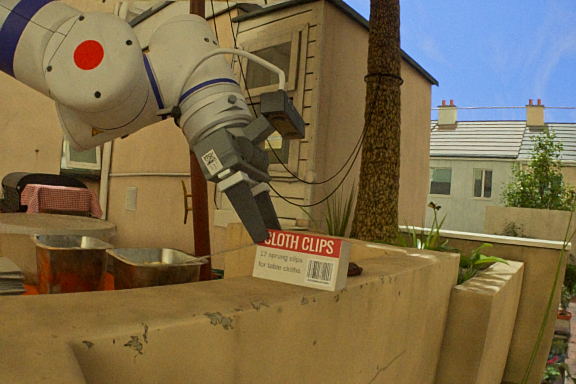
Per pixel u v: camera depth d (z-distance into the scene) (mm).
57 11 311
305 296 587
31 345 272
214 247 2779
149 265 588
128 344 360
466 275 1561
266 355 520
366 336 746
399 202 3151
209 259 1109
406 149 3205
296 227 2039
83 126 448
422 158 3501
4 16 286
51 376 231
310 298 592
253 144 464
